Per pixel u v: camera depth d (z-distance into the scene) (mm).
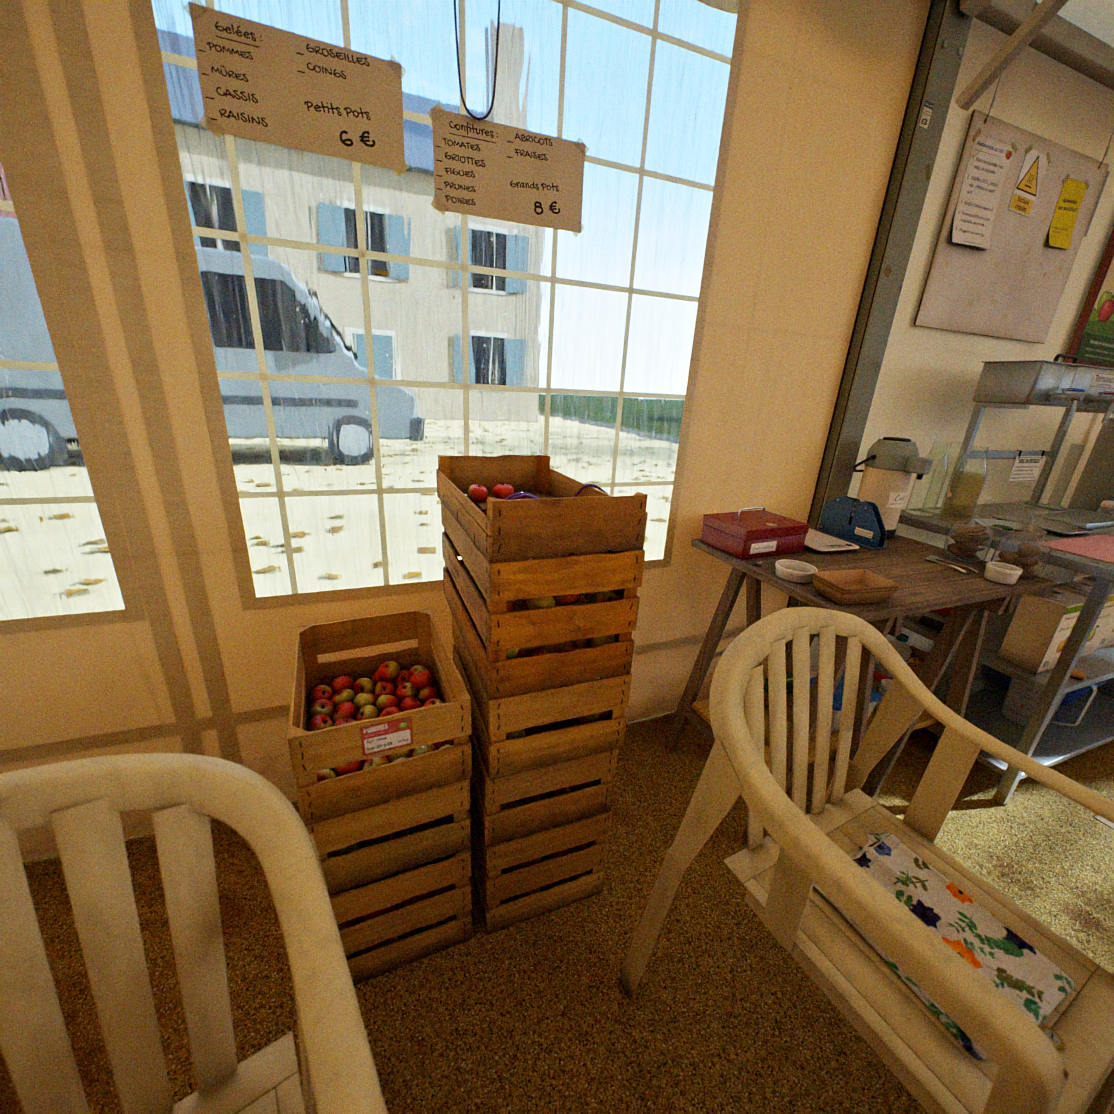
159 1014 944
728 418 1543
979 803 1550
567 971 1048
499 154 1072
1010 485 2246
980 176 1560
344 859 898
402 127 995
